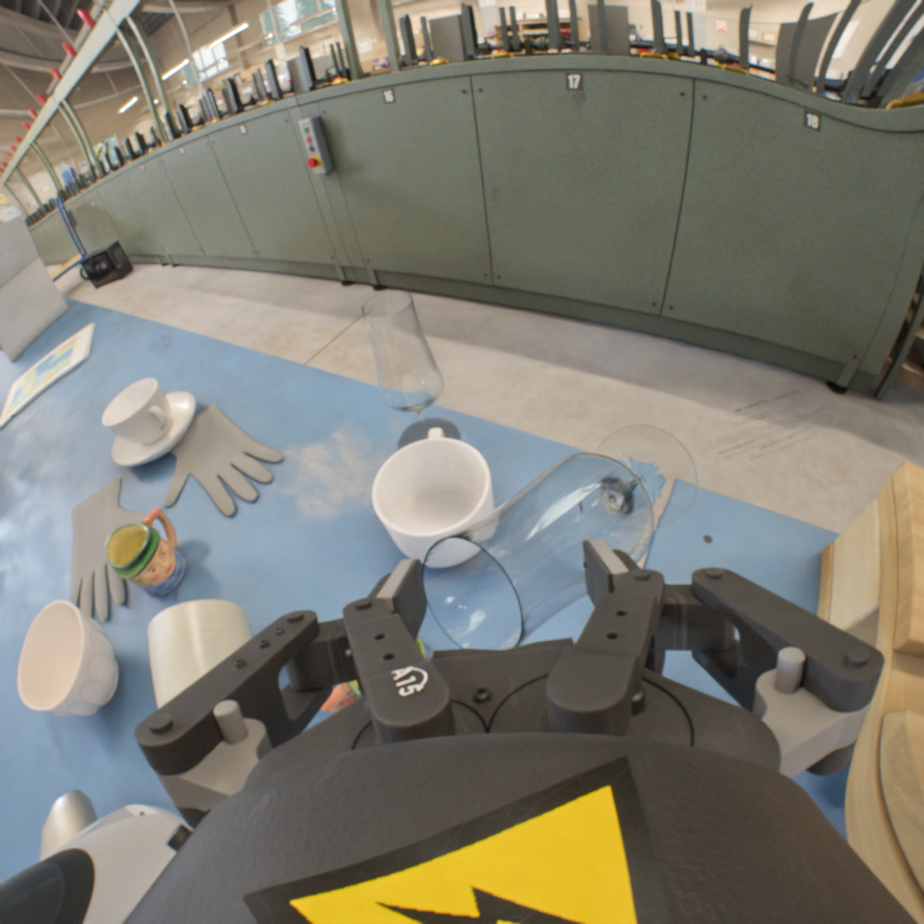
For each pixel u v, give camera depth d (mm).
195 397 612
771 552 343
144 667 330
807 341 1116
